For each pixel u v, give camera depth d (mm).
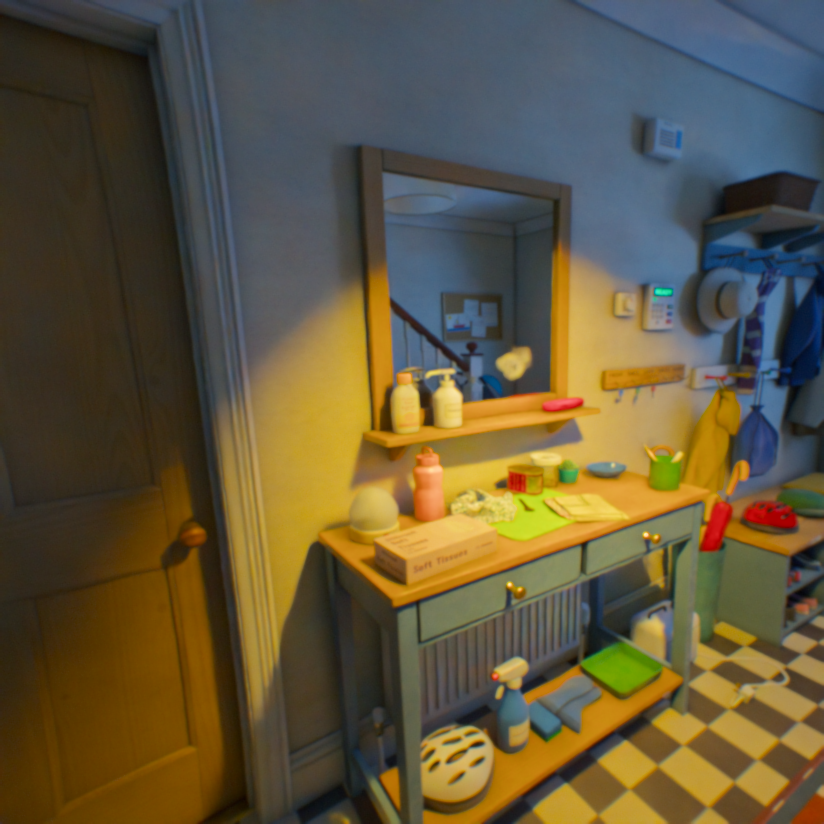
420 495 1171
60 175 895
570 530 1110
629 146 1522
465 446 1367
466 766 1099
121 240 947
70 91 880
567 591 1535
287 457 1102
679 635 1452
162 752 1155
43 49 857
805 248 2080
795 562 1957
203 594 1133
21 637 967
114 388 986
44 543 959
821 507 2010
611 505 1234
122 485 1021
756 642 1830
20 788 1014
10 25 835
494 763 1162
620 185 1530
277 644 1138
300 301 1062
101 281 948
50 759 1032
